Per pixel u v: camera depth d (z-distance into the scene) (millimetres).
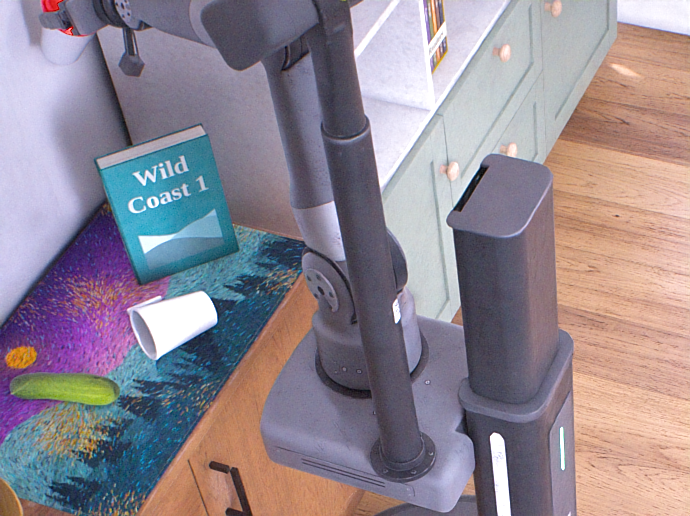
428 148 2850
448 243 3095
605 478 3054
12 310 2310
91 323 2265
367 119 1501
